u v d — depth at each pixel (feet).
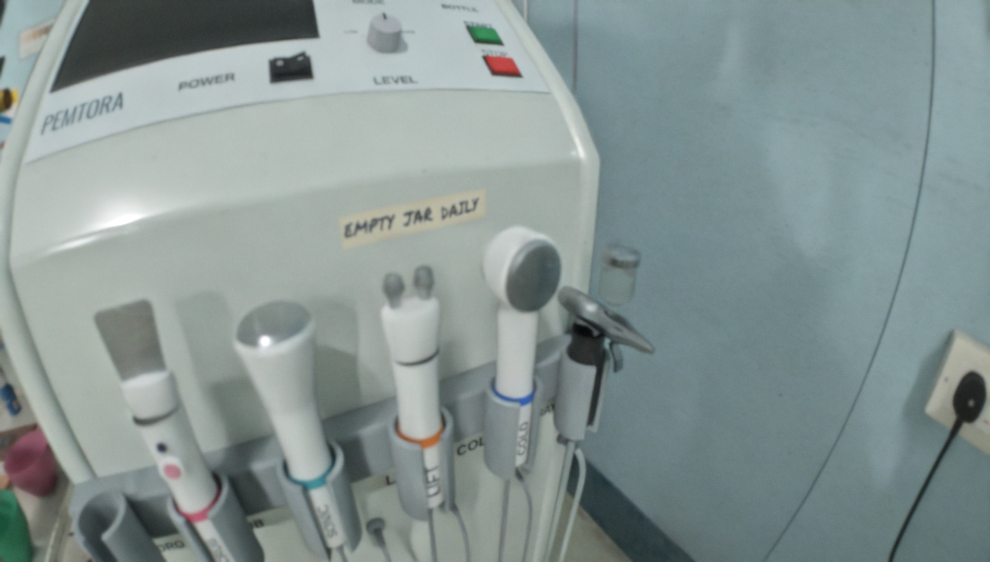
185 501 0.499
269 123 0.646
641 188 1.982
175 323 0.585
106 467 0.554
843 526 1.062
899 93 0.732
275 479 0.695
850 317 1.069
